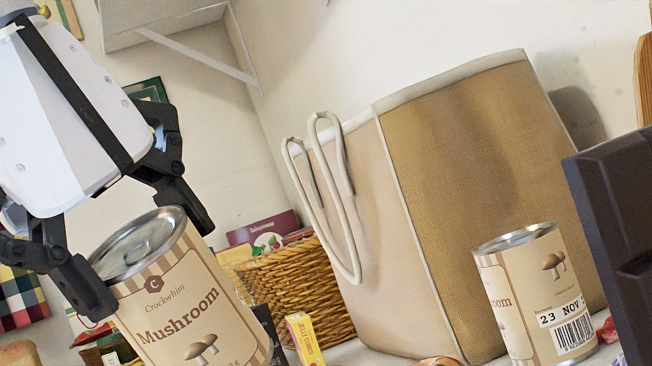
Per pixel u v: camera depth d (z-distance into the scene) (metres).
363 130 0.813
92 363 1.924
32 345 1.834
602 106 0.827
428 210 0.770
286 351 1.304
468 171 0.784
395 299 0.852
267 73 2.071
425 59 1.183
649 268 0.193
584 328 0.662
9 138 0.452
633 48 0.751
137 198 2.249
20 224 0.491
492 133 0.801
